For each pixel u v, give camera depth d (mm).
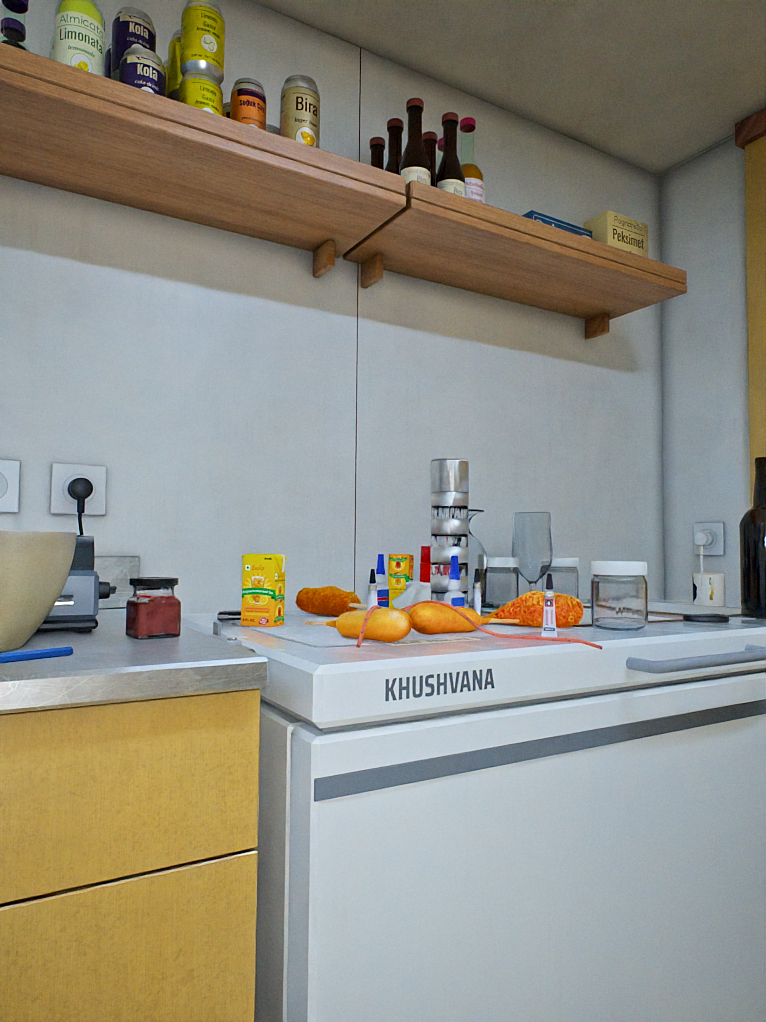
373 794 711
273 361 1355
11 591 660
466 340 1601
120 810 620
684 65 1527
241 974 671
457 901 759
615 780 892
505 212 1329
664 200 1965
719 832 997
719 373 1803
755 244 1687
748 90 1607
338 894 687
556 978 828
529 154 1725
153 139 1021
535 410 1703
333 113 1444
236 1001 667
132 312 1222
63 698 581
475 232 1311
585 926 856
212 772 664
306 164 1118
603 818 879
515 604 1043
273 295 1360
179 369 1261
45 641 770
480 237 1331
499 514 1632
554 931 830
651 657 931
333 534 1408
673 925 939
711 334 1826
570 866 847
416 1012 727
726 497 1775
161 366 1245
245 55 1349
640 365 1908
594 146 1835
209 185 1149
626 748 905
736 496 1752
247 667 663
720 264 1811
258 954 784
